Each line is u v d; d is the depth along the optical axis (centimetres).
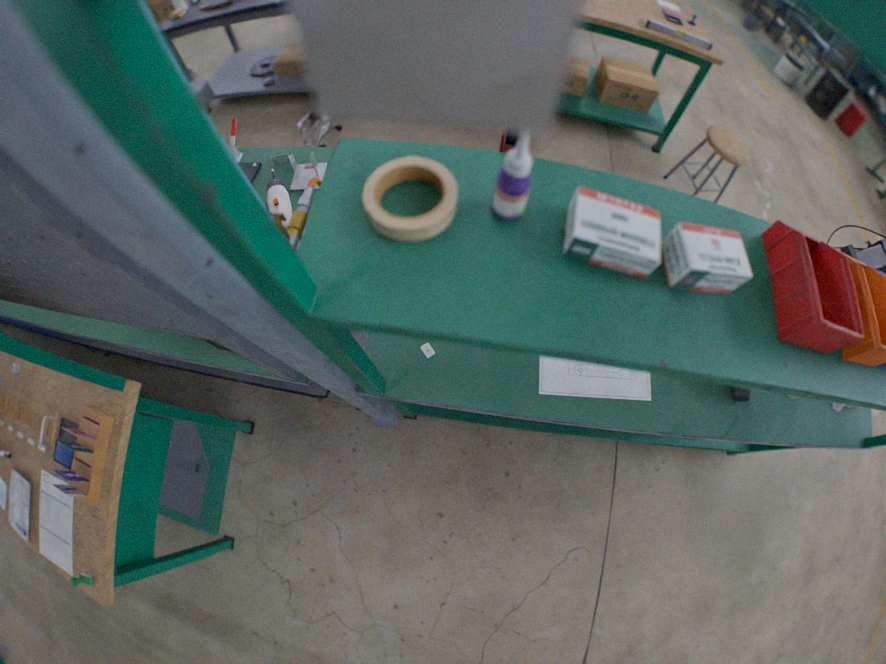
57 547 70.2
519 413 85.3
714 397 86.4
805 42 282.7
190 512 137.4
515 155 32.7
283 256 29.7
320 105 15.3
